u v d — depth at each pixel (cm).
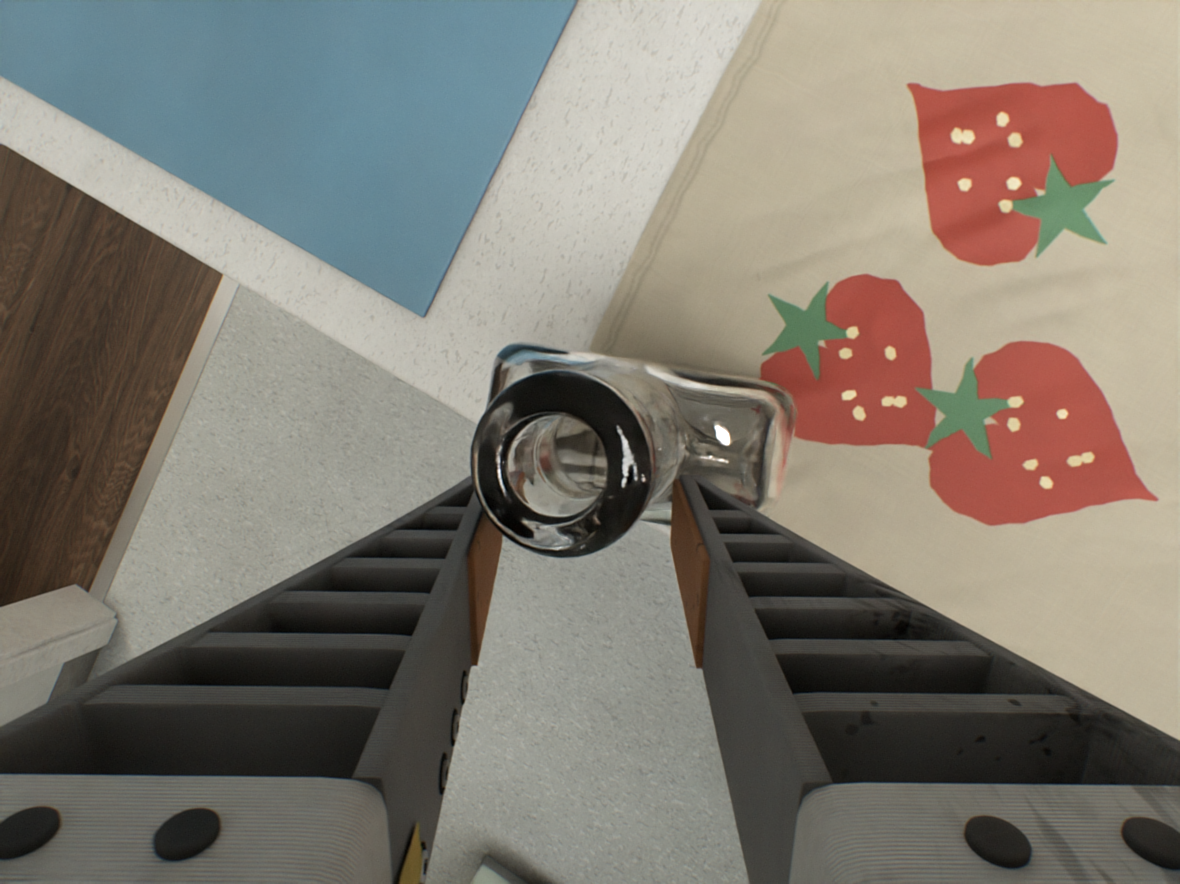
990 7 28.1
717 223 30.9
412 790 7.3
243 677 8.3
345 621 9.2
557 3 31.3
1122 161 27.6
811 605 9.3
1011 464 29.2
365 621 9.2
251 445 139.5
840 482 30.7
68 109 36.9
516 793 133.7
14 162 145.7
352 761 7.4
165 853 5.4
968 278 29.0
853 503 30.7
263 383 137.9
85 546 149.6
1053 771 7.5
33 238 146.2
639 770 128.4
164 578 146.2
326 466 136.5
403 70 33.0
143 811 5.8
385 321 34.5
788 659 8.2
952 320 29.3
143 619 148.0
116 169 36.9
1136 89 27.3
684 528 12.6
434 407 131.0
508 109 32.2
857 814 5.9
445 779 8.8
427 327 34.1
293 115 34.3
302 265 35.2
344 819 5.8
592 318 32.4
